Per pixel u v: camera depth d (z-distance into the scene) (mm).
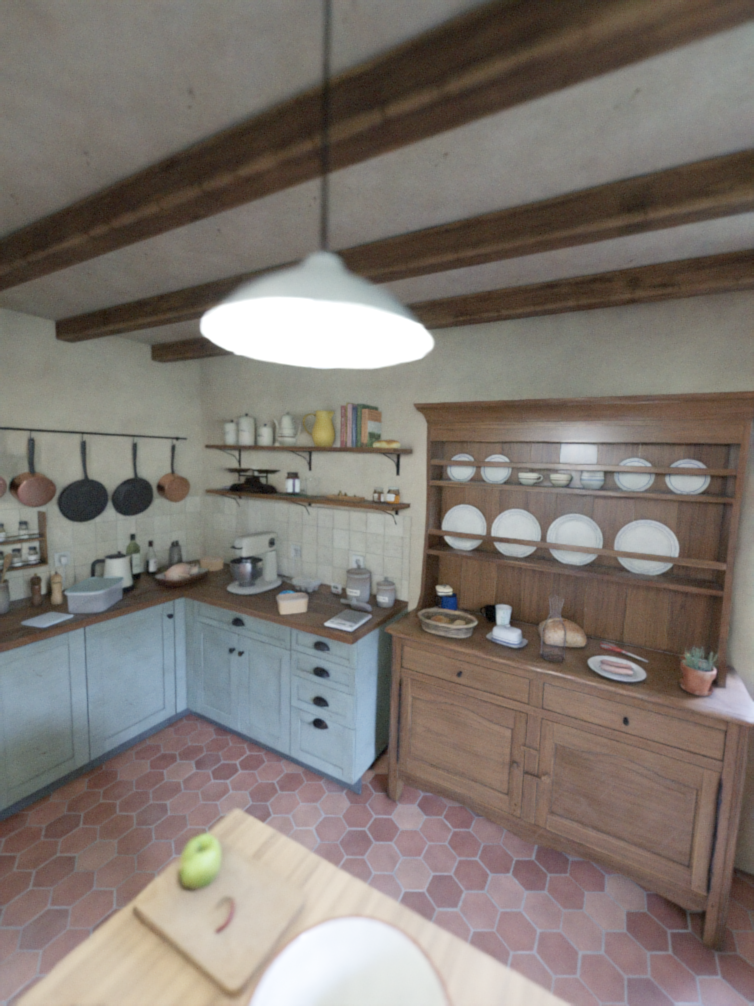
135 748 2538
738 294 1753
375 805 2177
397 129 813
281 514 3033
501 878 1817
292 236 1439
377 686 2328
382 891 1747
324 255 553
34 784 2067
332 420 2775
